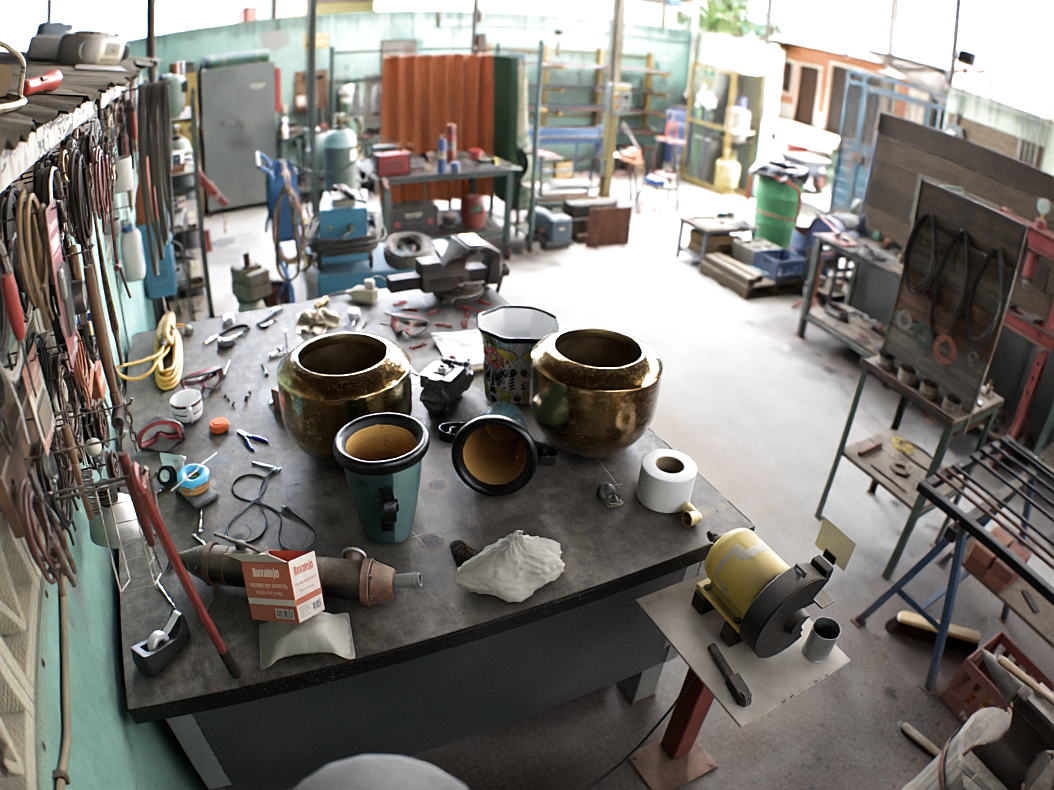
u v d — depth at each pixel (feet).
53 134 3.720
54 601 3.279
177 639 4.367
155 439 6.566
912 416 14.145
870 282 17.125
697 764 7.075
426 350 8.548
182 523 5.571
